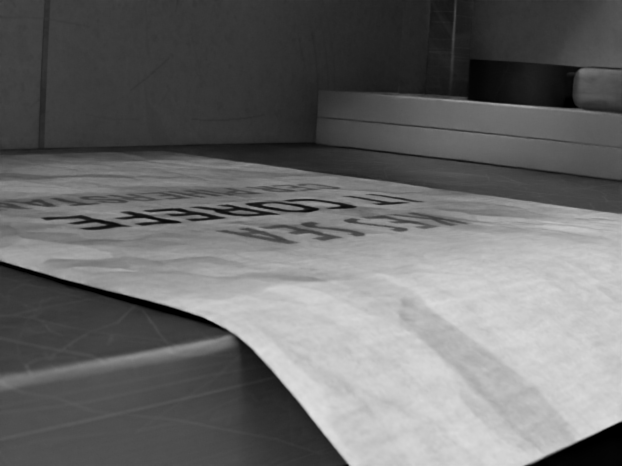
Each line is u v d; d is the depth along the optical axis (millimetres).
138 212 361
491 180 561
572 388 248
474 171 609
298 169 560
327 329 225
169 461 203
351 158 648
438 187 510
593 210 439
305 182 483
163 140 755
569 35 826
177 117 762
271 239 322
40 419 180
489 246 322
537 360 251
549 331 264
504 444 219
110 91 716
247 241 316
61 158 534
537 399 238
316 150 696
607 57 807
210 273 263
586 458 571
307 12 842
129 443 195
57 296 235
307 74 851
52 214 345
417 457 204
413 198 445
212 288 242
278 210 386
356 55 890
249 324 217
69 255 276
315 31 851
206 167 527
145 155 573
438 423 215
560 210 434
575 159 624
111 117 720
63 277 249
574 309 280
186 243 306
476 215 404
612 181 600
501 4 864
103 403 189
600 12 807
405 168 601
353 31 884
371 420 206
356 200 427
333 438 199
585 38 817
